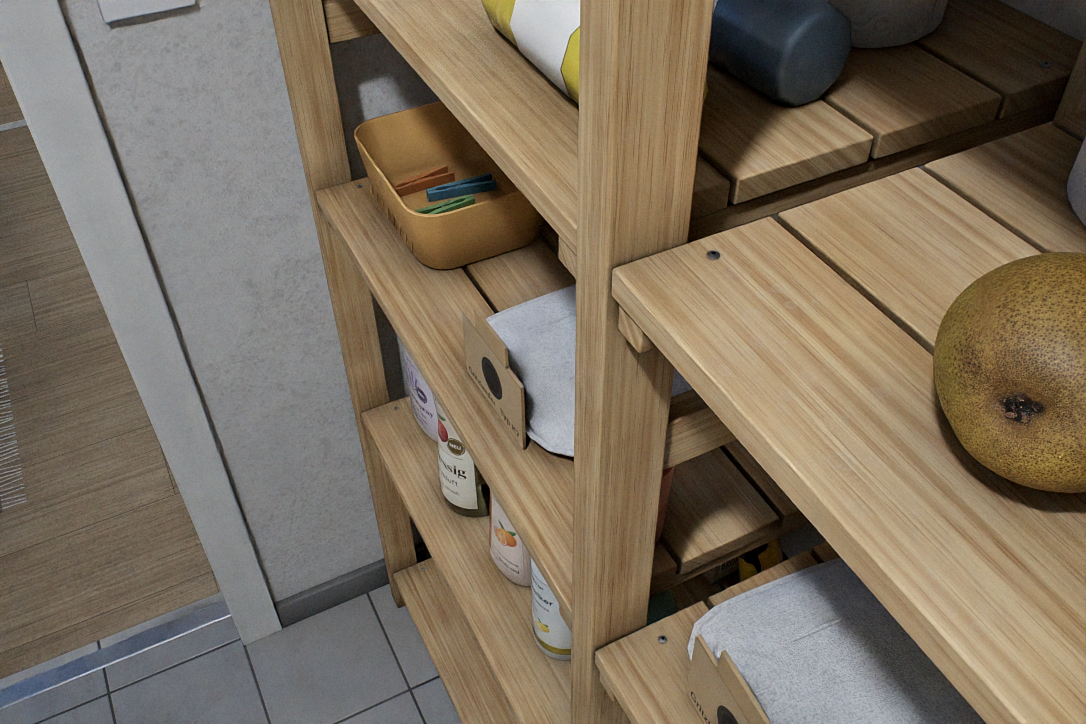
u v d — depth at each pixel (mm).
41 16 872
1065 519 334
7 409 1934
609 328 463
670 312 414
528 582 1081
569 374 801
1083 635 303
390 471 1212
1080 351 293
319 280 1206
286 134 1067
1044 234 450
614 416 508
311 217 1145
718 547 715
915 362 390
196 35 959
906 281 426
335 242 1104
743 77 533
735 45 524
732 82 555
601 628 645
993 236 449
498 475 765
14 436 1882
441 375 845
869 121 523
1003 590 315
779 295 421
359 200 1035
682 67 387
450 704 1480
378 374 1259
